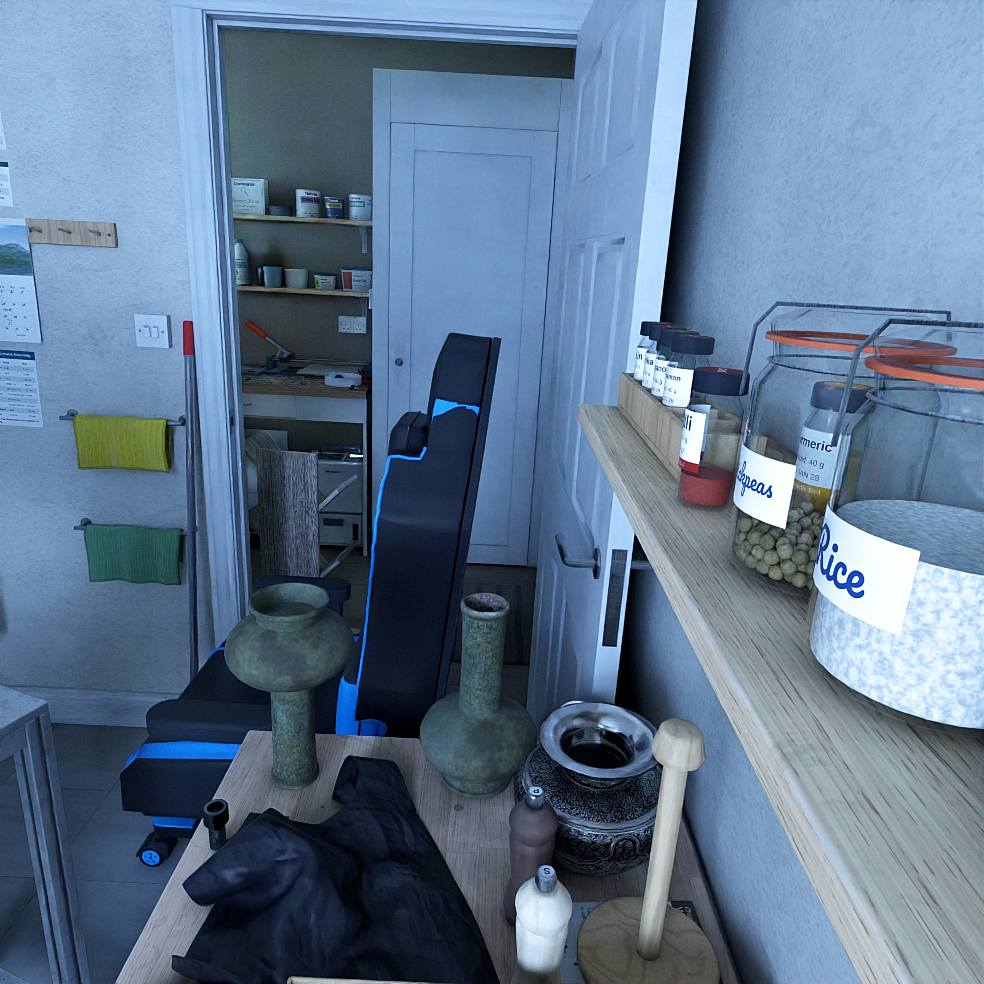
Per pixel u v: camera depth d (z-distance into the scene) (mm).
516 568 3687
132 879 1774
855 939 209
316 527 2628
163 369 2000
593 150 1437
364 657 1386
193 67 1766
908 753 277
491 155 3130
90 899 1714
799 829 248
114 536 2086
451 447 1323
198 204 1858
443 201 3187
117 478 2096
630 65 1124
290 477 2587
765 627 370
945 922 205
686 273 1209
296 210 3642
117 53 1770
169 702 1377
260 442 2709
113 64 1778
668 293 1328
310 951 769
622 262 1116
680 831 988
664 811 725
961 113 502
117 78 1787
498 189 3170
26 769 1119
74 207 1877
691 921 833
